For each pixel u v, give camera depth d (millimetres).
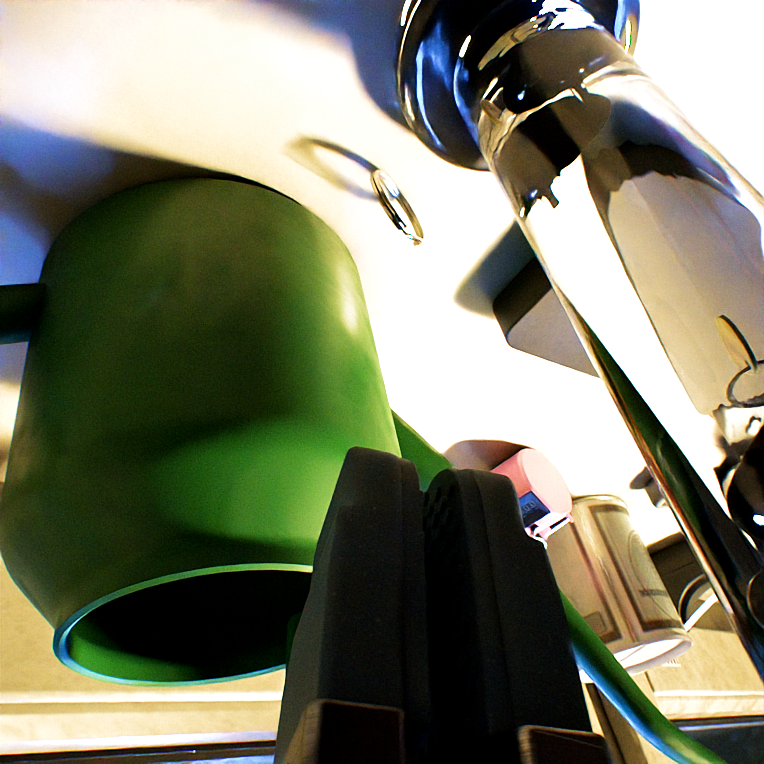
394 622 80
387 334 301
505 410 370
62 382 173
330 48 198
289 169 226
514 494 105
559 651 83
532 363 341
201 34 187
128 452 154
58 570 160
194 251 195
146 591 237
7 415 293
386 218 250
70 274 201
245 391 165
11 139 200
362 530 90
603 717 524
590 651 263
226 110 206
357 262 264
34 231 225
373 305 285
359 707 69
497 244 272
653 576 450
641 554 459
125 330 176
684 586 572
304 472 164
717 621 762
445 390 344
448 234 263
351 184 236
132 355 170
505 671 80
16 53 182
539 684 78
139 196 212
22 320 203
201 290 185
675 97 235
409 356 317
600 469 451
